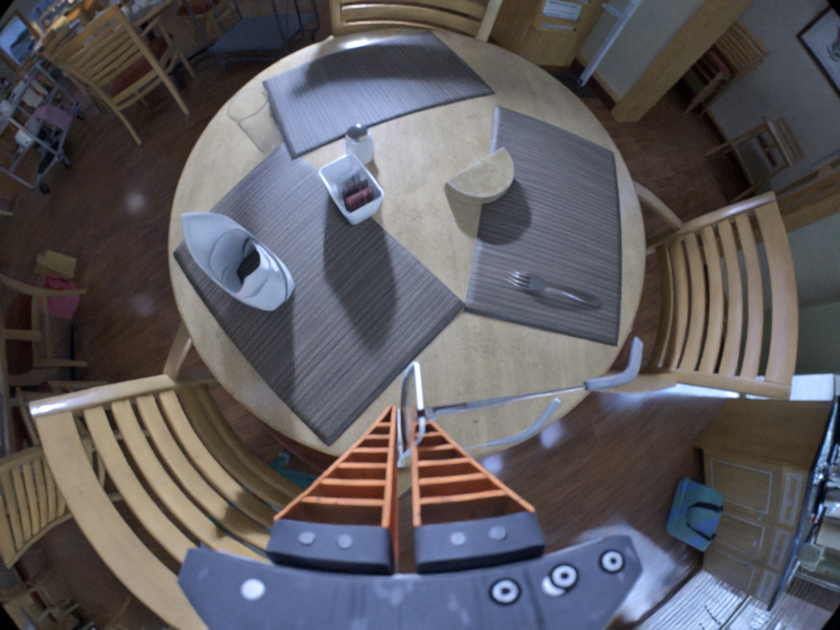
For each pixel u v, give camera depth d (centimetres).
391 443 11.0
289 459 100.6
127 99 123.0
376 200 41.1
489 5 46.9
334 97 49.3
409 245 45.8
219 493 98.0
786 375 26.3
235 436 53.9
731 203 153.6
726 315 120.4
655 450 117.0
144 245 110.5
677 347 57.2
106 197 111.3
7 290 87.1
